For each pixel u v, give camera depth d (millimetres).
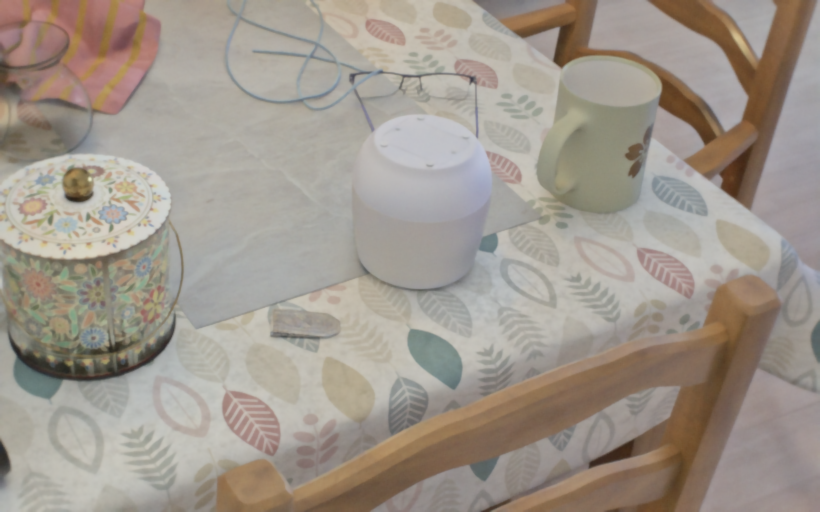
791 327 1372
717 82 3136
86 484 1015
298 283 1221
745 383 930
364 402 1105
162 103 1451
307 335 1161
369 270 1231
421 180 1151
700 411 944
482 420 773
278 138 1409
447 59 1564
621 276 1253
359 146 1406
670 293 1244
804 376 1412
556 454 1269
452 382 1138
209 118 1433
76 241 1038
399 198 1157
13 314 1094
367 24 1621
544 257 1273
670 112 1862
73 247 1033
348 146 1405
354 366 1135
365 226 1197
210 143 1395
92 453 1040
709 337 880
